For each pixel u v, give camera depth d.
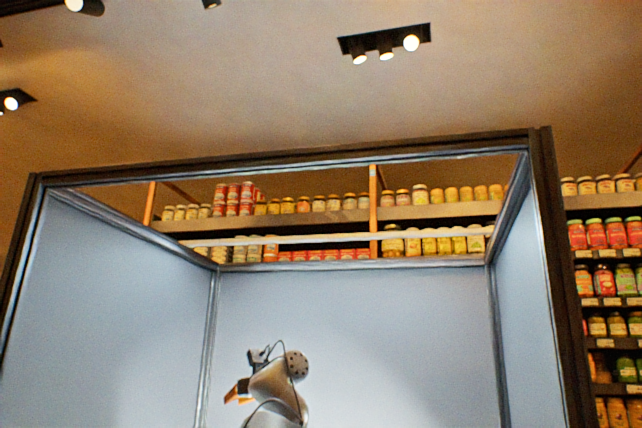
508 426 1.687
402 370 1.878
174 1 1.873
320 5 1.870
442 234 1.664
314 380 1.948
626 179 2.074
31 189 1.220
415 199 2.306
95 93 2.516
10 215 4.604
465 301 1.910
